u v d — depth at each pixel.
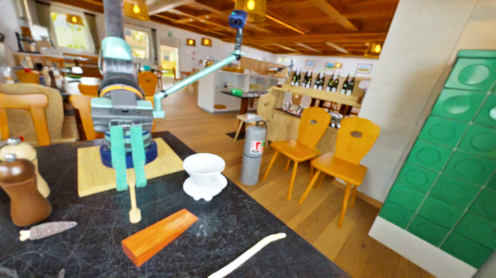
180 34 8.765
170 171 0.623
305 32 6.491
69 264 0.324
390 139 1.657
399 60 1.524
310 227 1.452
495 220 0.977
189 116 3.981
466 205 1.044
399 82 1.547
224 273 0.337
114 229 0.400
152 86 3.441
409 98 1.518
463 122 1.002
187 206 0.492
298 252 0.407
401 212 1.271
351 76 10.183
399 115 1.583
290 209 1.618
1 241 0.346
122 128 0.294
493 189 0.965
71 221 0.404
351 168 1.535
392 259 1.275
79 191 0.468
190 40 7.412
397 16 1.489
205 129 3.319
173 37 8.625
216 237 0.415
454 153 1.045
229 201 0.533
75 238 0.370
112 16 0.349
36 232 0.351
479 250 1.036
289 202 1.706
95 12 6.563
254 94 3.124
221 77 4.514
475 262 1.055
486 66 0.916
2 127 0.834
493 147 0.941
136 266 0.336
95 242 0.368
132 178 0.546
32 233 0.348
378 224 1.392
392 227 1.328
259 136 1.686
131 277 0.318
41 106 0.895
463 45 1.269
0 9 3.005
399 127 1.596
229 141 2.929
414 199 1.207
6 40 2.949
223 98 4.784
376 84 1.665
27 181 0.362
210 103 4.277
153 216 0.447
